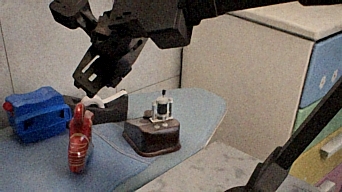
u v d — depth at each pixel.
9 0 0.888
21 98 0.899
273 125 1.217
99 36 0.599
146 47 1.237
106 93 1.203
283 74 1.126
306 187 0.854
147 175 0.880
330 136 1.412
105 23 0.598
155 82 1.333
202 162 0.899
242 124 1.296
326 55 1.091
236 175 0.870
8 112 0.911
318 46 1.036
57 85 1.070
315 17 1.090
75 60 1.076
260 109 1.226
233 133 1.337
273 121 1.211
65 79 1.079
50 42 1.001
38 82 1.026
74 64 1.079
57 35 1.006
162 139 0.924
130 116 1.074
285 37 1.078
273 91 1.170
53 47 1.013
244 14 1.126
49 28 0.983
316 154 1.387
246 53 1.180
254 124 1.264
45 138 0.957
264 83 1.179
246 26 1.144
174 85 1.408
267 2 0.470
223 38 1.213
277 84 1.152
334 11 1.152
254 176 0.631
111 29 0.564
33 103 0.894
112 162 0.904
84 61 0.648
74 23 0.628
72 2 0.628
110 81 0.655
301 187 0.853
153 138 0.909
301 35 1.041
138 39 0.685
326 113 0.511
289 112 1.162
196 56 1.311
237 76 1.234
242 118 1.286
